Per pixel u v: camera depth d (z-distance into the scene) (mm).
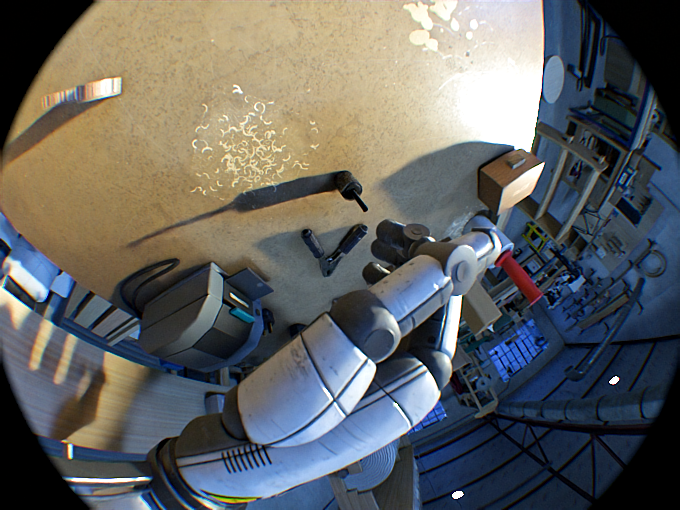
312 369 66
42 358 75
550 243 2379
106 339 1281
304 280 379
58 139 73
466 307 680
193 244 247
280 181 232
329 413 61
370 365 71
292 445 58
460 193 342
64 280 263
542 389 4216
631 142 594
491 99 213
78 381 117
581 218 3357
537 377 5012
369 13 118
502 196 286
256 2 88
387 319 74
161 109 126
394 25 130
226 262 290
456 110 220
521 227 2680
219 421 68
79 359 135
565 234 1065
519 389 5189
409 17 124
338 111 193
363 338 71
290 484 54
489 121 242
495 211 328
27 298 121
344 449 59
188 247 247
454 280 84
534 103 224
